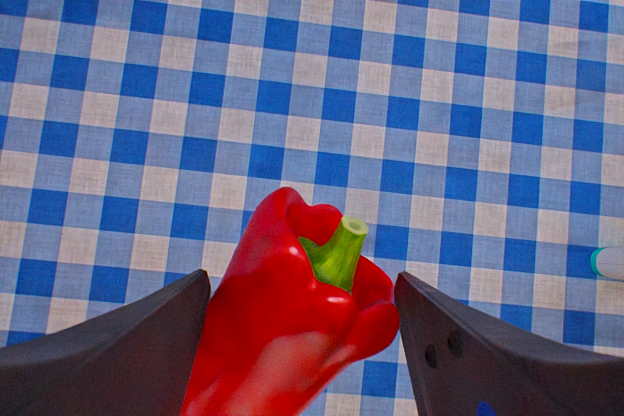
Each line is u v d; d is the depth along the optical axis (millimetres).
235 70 393
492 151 405
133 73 385
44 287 365
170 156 382
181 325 114
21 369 54
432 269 391
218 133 387
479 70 411
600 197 409
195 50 391
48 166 373
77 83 381
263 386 126
